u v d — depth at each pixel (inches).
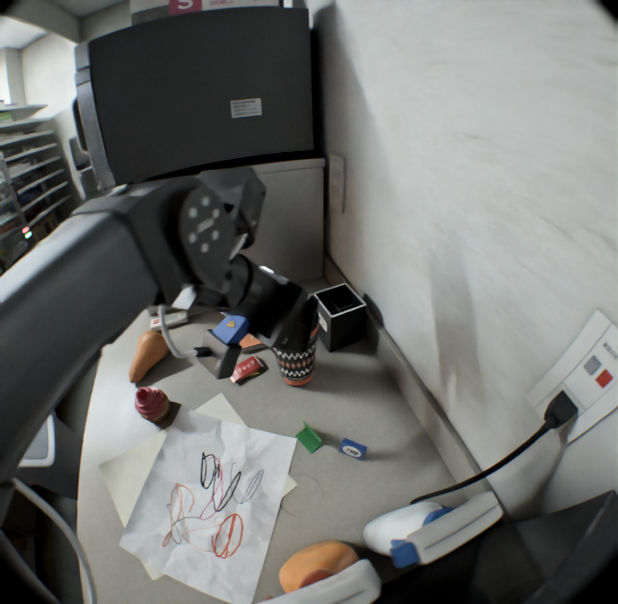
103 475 10.86
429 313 13.22
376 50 10.46
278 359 15.74
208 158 18.07
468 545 6.60
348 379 17.95
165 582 6.64
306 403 16.56
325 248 27.76
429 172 10.62
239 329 10.56
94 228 3.30
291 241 24.30
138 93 13.00
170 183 4.69
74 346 2.93
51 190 56.43
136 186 5.12
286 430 15.02
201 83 14.32
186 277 5.74
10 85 31.16
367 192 16.63
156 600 5.55
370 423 15.12
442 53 6.96
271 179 20.13
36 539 15.11
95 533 7.77
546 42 3.08
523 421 7.46
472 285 9.82
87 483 10.30
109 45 9.66
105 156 14.71
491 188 7.65
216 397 16.87
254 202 8.93
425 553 3.72
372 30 9.89
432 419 13.34
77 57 8.99
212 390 17.34
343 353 19.86
